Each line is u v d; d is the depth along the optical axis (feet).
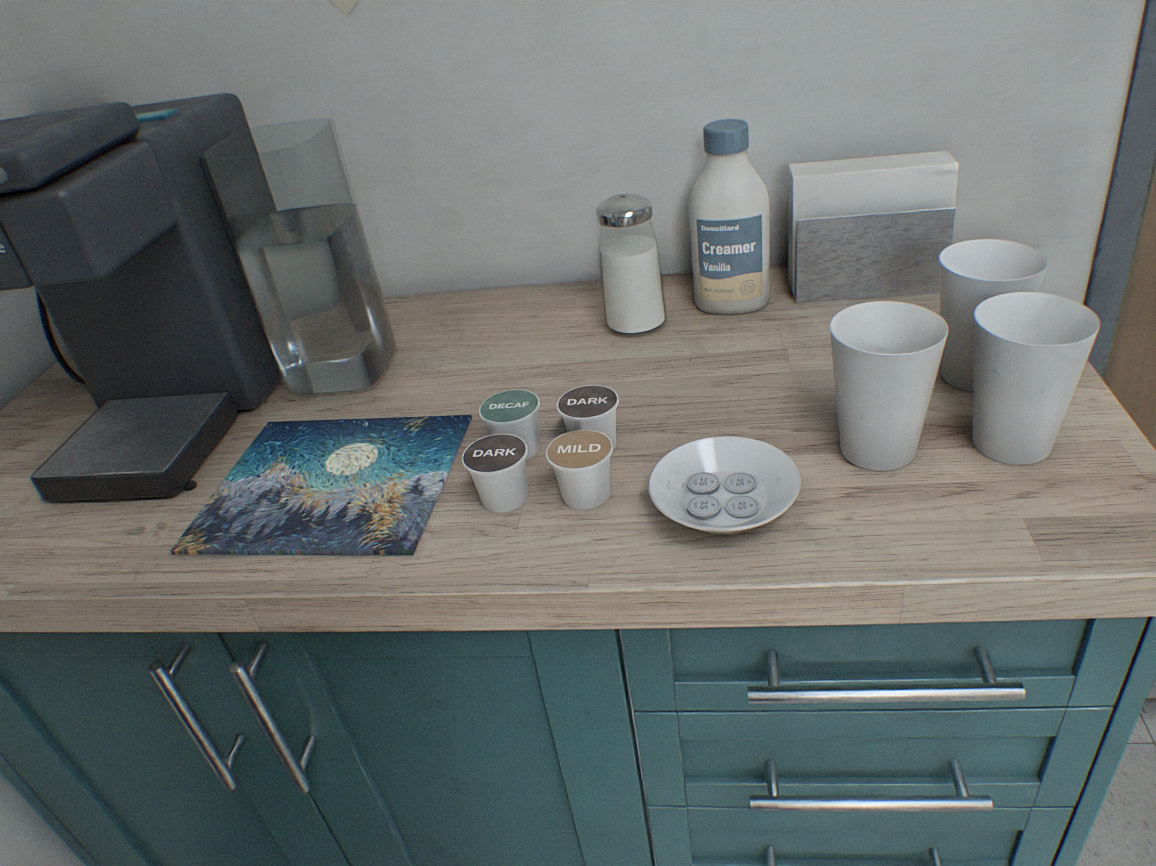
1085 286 3.031
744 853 2.719
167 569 2.095
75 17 2.819
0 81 2.972
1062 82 2.644
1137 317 3.339
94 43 2.866
